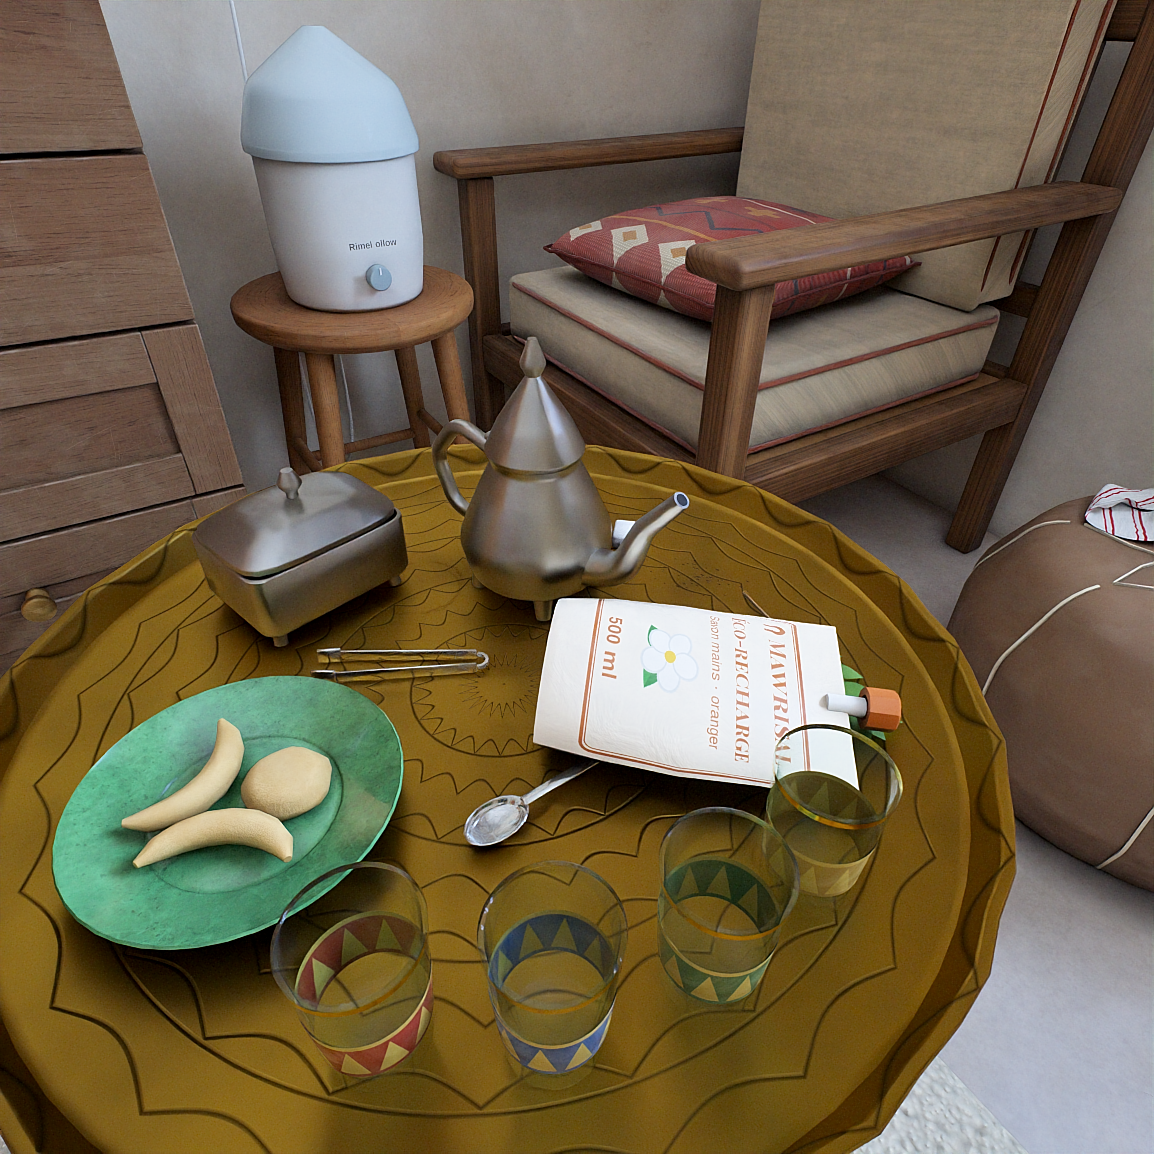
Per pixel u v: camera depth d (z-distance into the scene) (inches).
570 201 54.13
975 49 39.42
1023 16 37.27
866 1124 11.56
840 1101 12.52
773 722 17.37
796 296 39.83
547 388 19.63
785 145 50.67
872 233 31.64
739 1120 12.37
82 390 29.97
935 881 15.73
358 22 42.22
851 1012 13.69
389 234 37.07
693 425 37.80
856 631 21.89
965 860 16.03
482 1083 12.71
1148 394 44.84
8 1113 11.57
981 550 53.97
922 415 42.56
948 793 17.47
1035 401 47.26
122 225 28.02
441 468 23.55
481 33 45.74
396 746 17.18
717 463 34.36
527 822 16.64
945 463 57.13
